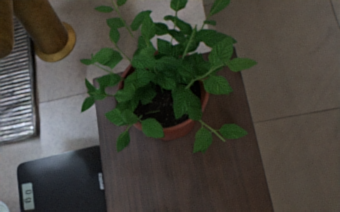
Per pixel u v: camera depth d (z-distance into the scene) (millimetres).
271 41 1760
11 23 666
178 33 488
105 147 718
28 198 947
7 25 653
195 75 536
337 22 1691
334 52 1662
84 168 920
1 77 1057
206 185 644
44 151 986
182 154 670
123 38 994
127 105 576
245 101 658
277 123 1664
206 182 645
